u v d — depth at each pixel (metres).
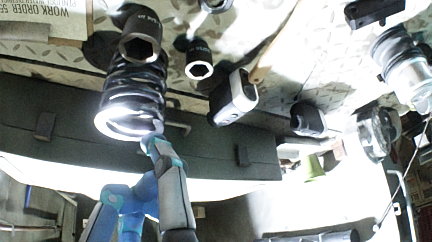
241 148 0.470
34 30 0.211
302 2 0.206
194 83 0.376
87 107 0.341
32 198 0.711
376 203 0.627
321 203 0.853
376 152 0.448
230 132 0.494
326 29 0.279
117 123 0.274
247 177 0.456
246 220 1.300
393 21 0.254
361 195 0.692
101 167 0.310
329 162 0.865
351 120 0.510
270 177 0.492
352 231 0.637
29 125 0.268
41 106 0.292
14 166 0.290
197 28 0.270
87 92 0.353
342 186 0.780
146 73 0.248
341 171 0.801
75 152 0.296
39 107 0.289
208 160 0.426
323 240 0.714
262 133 0.552
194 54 0.267
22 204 0.594
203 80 0.371
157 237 2.229
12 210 0.498
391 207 0.569
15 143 0.243
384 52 0.285
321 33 0.286
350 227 0.695
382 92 0.449
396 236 0.516
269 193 1.171
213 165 0.426
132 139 0.283
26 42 0.235
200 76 0.288
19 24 0.198
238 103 0.314
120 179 0.370
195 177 0.393
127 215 0.126
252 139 0.521
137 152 0.347
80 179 0.369
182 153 0.402
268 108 0.477
